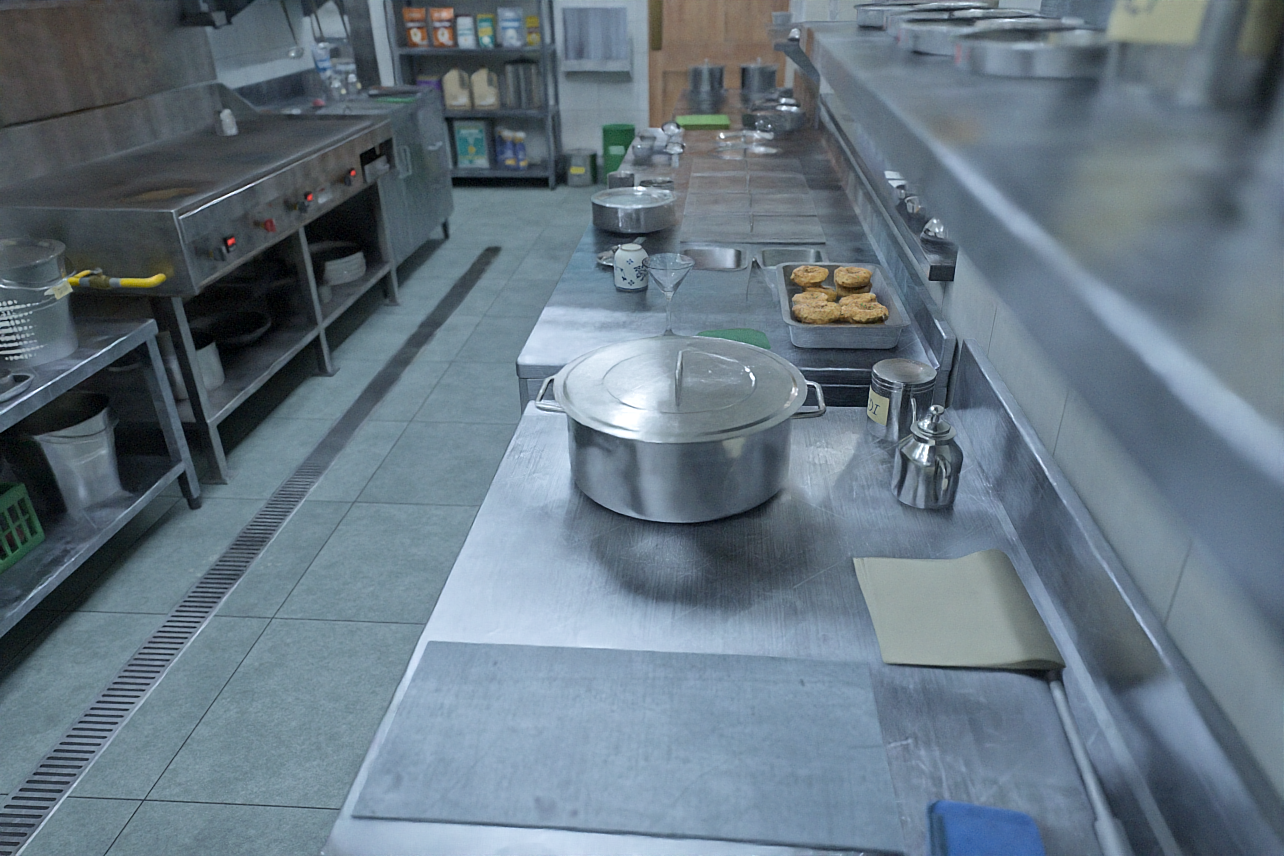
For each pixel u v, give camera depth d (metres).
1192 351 0.186
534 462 1.282
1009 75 0.592
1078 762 0.784
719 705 0.854
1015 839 0.698
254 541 2.633
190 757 1.924
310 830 1.756
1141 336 0.196
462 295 4.552
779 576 1.035
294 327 3.571
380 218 4.254
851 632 0.948
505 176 7.043
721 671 0.895
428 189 4.947
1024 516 1.066
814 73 3.745
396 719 0.846
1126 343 0.201
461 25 6.234
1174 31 0.452
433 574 2.474
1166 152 0.365
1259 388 0.170
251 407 3.435
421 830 0.742
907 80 0.592
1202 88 0.454
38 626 2.317
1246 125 0.412
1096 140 0.392
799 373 1.222
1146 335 0.196
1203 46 0.447
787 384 1.184
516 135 6.482
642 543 1.099
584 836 0.734
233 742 1.957
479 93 6.461
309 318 3.586
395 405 3.431
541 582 1.033
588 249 2.162
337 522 2.715
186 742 1.961
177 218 2.518
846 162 2.723
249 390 3.075
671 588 1.019
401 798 0.767
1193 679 0.716
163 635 2.269
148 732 1.990
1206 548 0.167
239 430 3.266
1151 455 0.188
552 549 1.091
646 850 0.721
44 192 2.847
